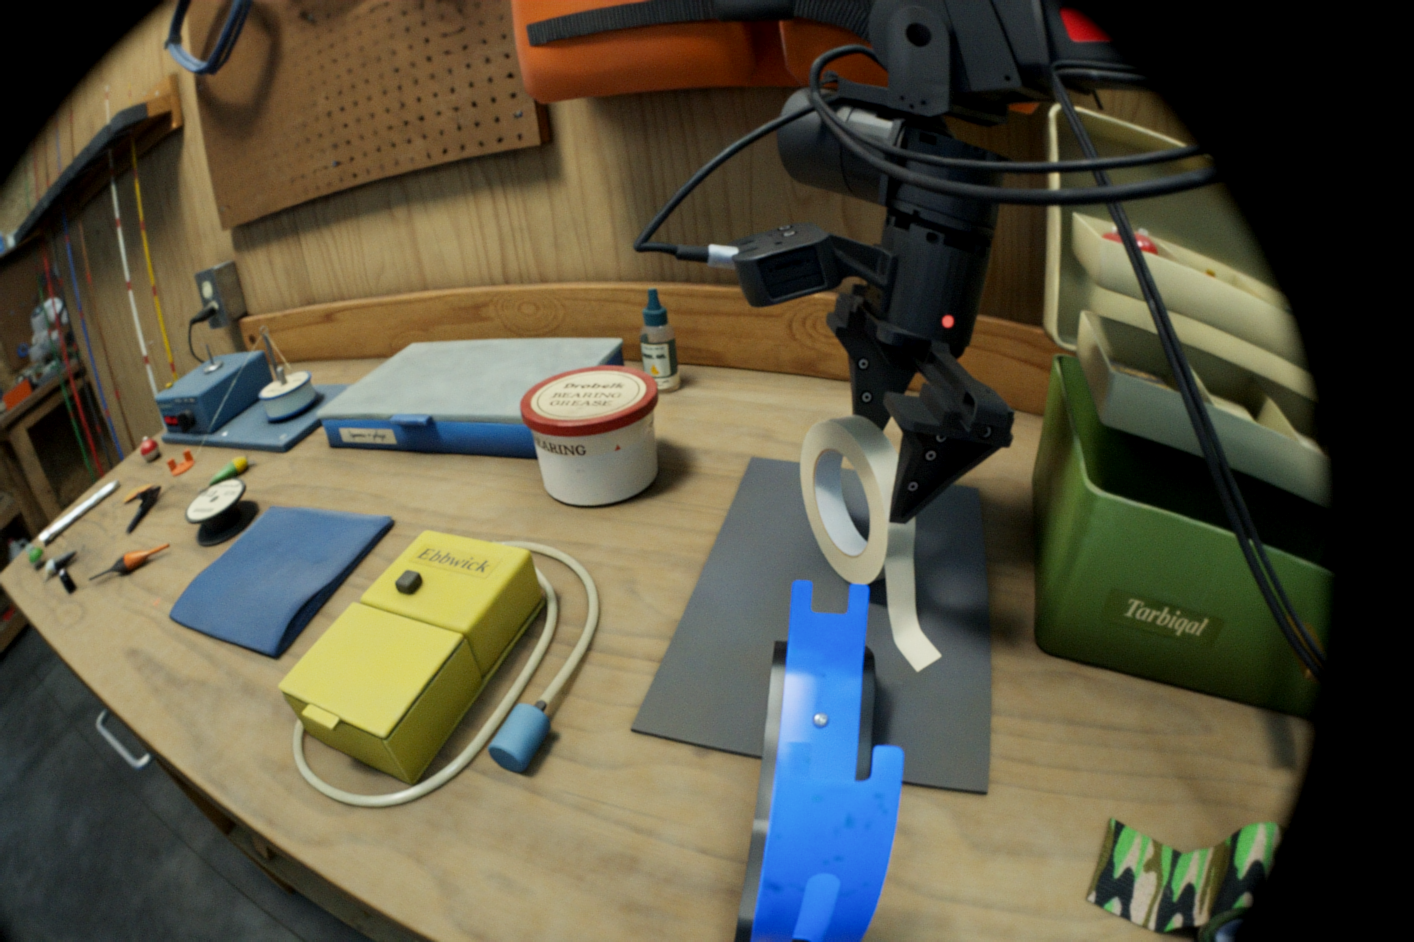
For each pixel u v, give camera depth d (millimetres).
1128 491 420
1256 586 221
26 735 1548
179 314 1042
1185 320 367
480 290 740
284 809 317
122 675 416
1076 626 309
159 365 1182
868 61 356
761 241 286
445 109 591
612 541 470
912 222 264
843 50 232
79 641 458
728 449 549
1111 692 300
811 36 360
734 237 606
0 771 1408
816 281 274
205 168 784
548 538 482
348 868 288
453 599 371
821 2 326
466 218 706
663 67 423
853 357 361
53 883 1101
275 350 952
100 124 781
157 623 464
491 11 491
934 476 310
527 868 284
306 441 689
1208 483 366
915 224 254
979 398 240
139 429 1407
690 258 286
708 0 360
